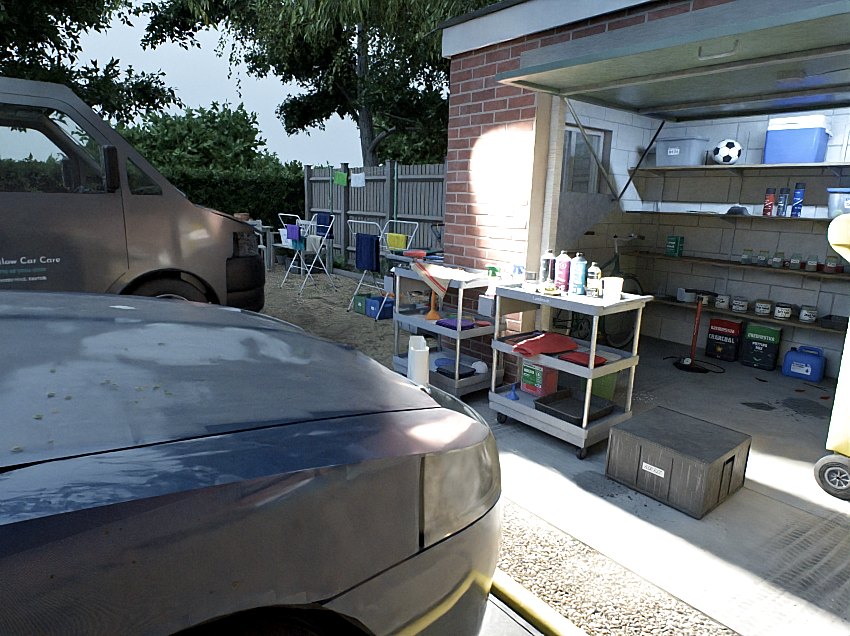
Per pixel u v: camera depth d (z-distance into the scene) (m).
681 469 2.301
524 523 2.223
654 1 2.626
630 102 3.503
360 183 8.024
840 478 2.453
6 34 14.446
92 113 3.523
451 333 3.297
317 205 10.657
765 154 4.175
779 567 1.988
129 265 3.740
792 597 1.835
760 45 2.186
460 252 3.904
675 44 2.149
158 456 0.750
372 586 0.928
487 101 3.541
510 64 3.355
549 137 3.364
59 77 17.065
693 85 2.951
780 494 2.499
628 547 2.081
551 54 3.111
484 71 3.527
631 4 2.670
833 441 2.490
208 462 0.759
